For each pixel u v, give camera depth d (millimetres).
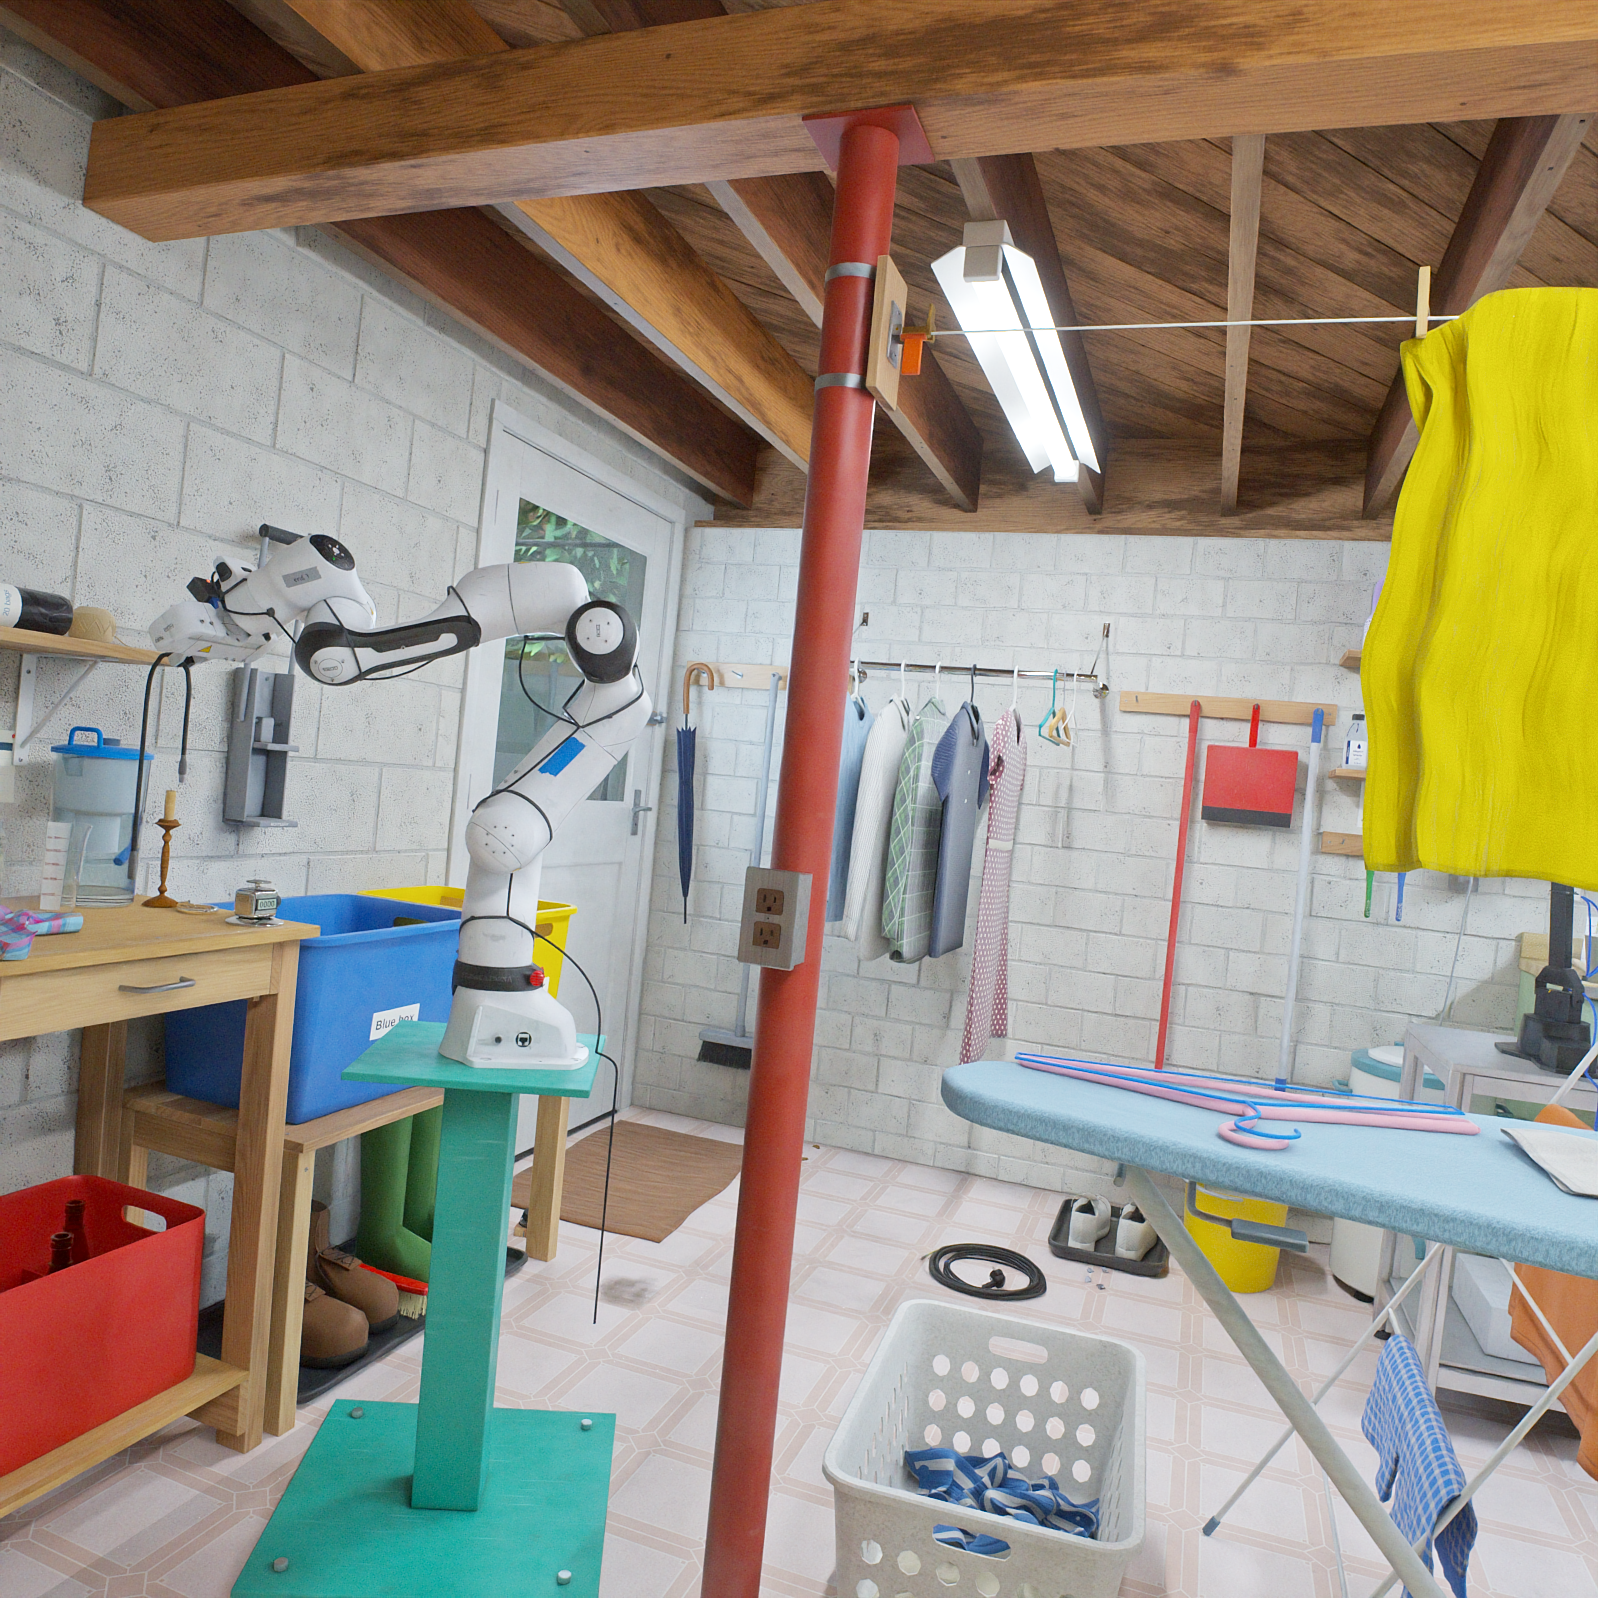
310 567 1623
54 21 1579
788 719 1412
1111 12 1257
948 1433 1977
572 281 2866
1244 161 1629
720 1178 3296
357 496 2455
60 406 1804
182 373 2012
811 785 1396
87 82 1782
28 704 1798
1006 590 3569
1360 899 3212
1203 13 1224
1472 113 1243
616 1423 2014
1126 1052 3419
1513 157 1703
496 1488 1773
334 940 1915
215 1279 2276
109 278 1859
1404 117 1266
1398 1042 3060
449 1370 1703
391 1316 2239
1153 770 3411
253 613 1644
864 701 3460
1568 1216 817
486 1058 1678
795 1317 2493
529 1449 1886
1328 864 3243
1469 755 1169
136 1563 1535
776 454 4073
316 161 1632
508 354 2732
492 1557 1613
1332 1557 1804
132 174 1758
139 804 1742
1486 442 1167
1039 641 3531
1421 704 1171
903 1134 3645
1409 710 1192
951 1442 1973
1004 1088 1052
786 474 4058
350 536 2448
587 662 1675
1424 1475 1324
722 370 2825
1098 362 3062
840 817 3295
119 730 1967
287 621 1683
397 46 1670
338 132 1620
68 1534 1574
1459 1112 1052
